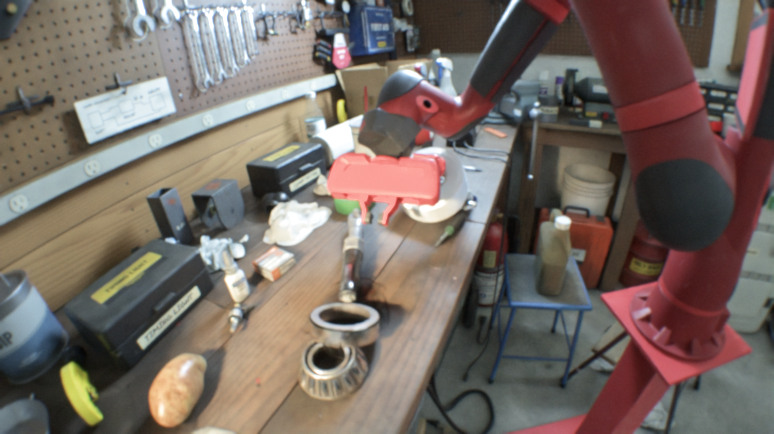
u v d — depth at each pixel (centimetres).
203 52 77.4
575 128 135.4
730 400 93.3
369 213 55.5
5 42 38.3
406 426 34.9
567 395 118.7
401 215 73.8
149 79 66.1
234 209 77.8
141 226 70.7
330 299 52.3
